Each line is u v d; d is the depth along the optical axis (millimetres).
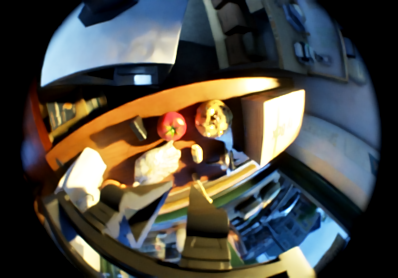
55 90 155
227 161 267
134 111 197
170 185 108
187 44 876
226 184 354
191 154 291
